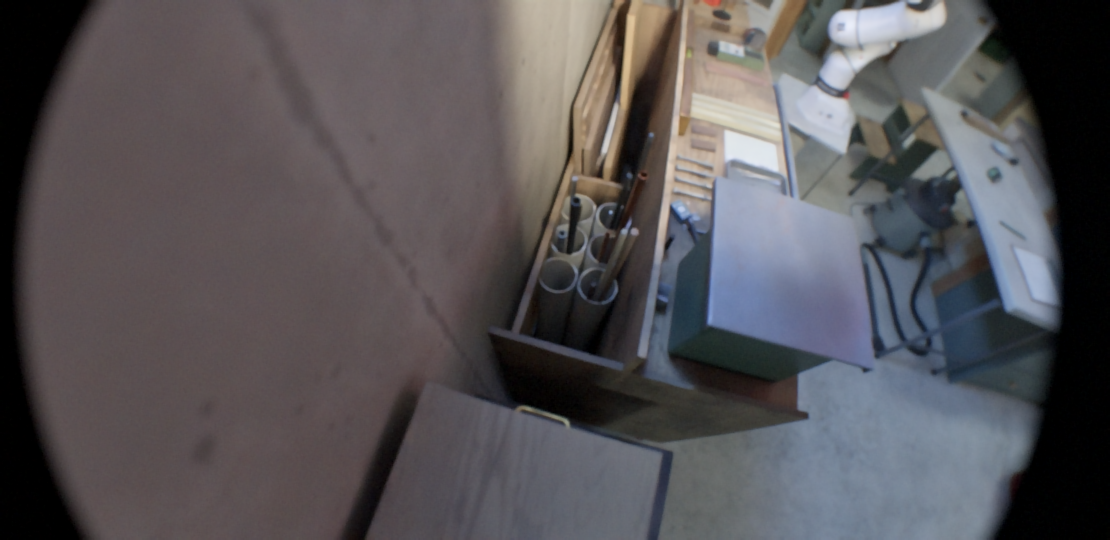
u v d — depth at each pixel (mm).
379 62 193
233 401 150
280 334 175
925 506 1139
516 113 484
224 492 150
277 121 140
